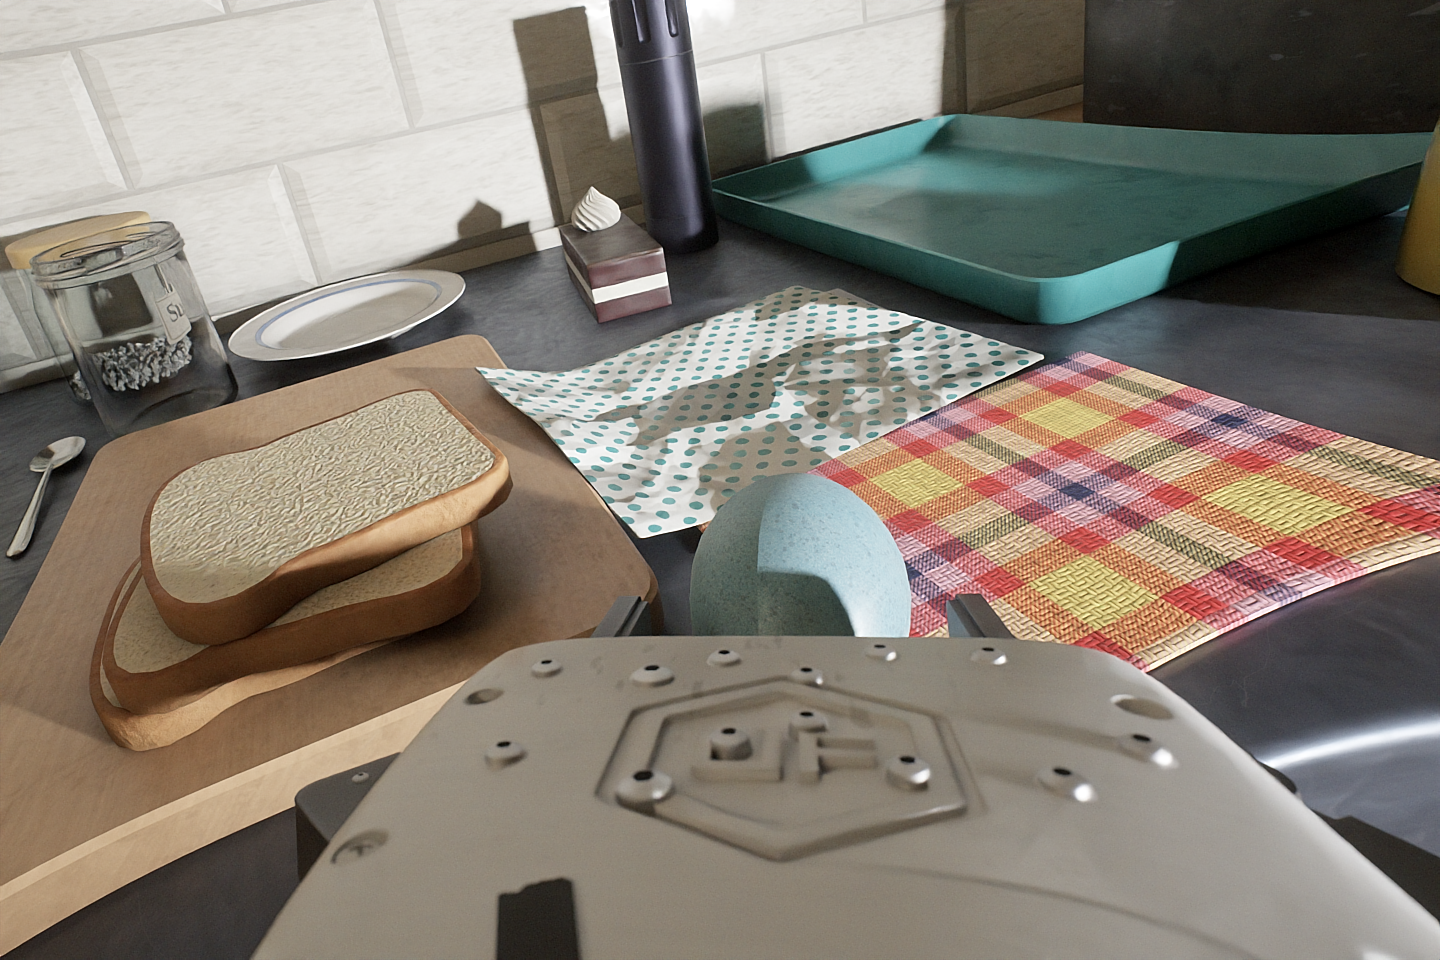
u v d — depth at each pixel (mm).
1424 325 370
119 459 450
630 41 605
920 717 99
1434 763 218
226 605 242
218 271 679
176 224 659
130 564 348
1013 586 265
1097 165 656
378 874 79
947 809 80
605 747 98
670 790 85
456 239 728
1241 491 287
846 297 513
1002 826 77
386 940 70
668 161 631
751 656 123
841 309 492
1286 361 359
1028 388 373
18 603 372
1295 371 351
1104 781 85
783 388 416
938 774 86
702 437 386
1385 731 214
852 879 70
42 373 660
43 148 619
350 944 70
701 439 384
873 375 411
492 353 490
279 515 282
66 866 223
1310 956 68
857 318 477
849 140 818
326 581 261
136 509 393
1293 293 413
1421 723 216
